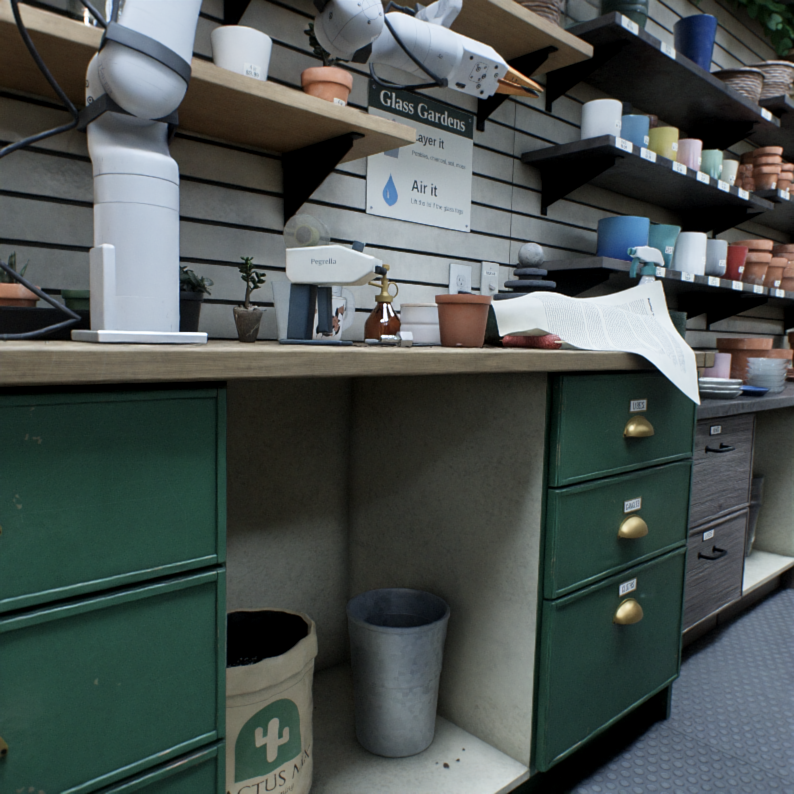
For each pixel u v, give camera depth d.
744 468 2.032
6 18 0.837
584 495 1.248
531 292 1.514
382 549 1.514
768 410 2.555
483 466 1.287
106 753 0.680
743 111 2.339
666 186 2.183
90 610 0.654
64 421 0.627
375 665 1.234
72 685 0.652
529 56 1.679
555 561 1.195
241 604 1.421
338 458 1.564
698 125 2.500
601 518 1.296
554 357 1.104
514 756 1.262
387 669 1.228
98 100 0.745
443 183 1.734
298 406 1.476
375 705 1.250
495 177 1.876
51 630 0.634
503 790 1.186
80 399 0.631
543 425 1.182
